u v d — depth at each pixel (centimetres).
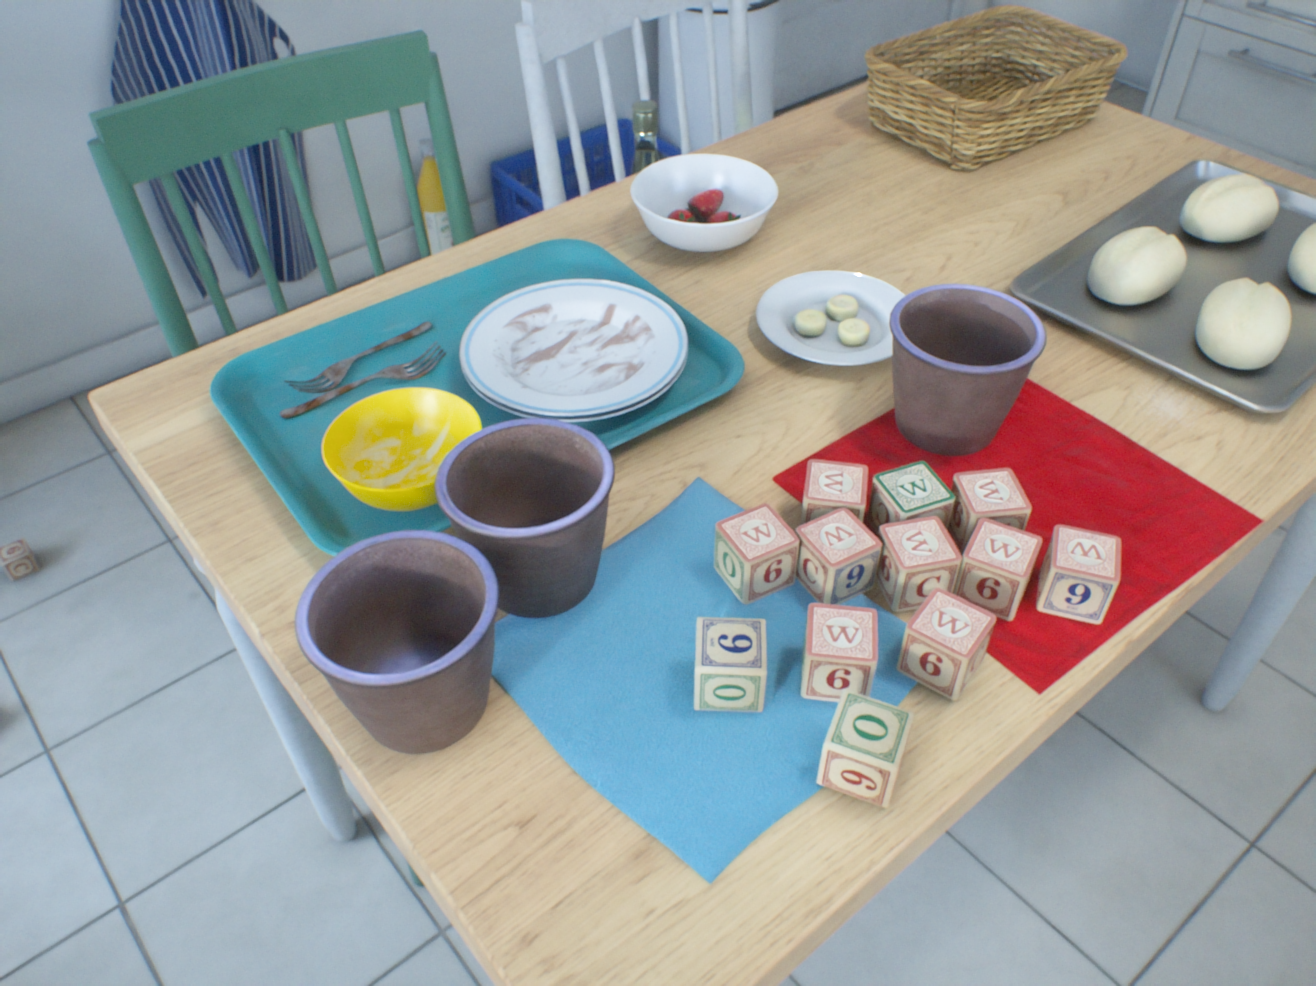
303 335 97.1
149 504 193.2
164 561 183.1
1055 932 136.2
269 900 139.8
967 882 141.1
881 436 89.7
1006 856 143.7
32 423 209.7
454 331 100.5
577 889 61.5
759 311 99.9
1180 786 151.1
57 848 145.2
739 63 158.5
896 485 78.9
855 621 69.5
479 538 68.8
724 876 62.0
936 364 80.2
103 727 159.1
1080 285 105.9
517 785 66.3
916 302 87.1
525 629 74.9
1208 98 248.9
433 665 60.5
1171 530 81.7
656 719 69.6
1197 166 121.1
